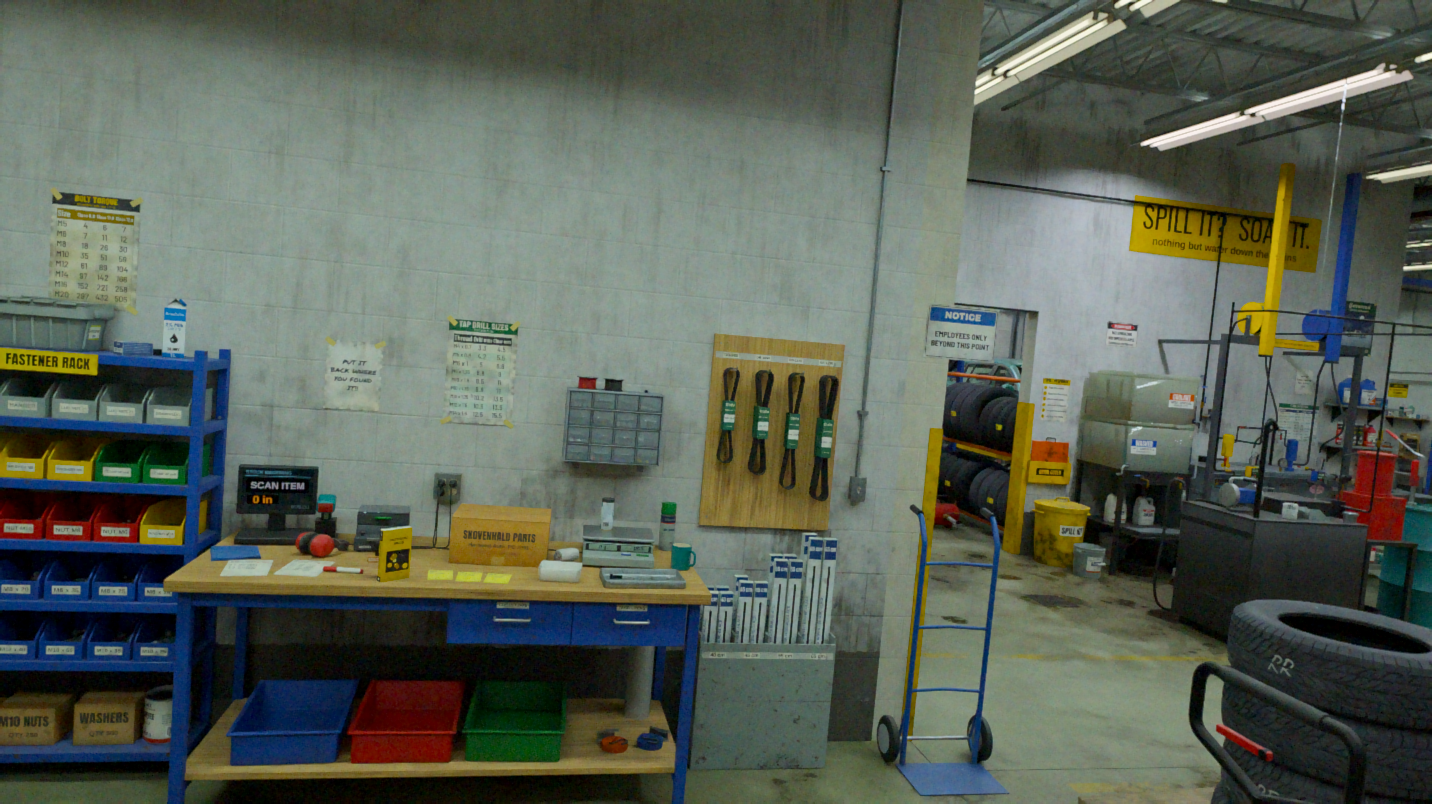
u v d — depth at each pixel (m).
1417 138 9.388
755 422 3.898
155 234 3.452
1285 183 7.988
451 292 3.685
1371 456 6.520
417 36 3.588
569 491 3.842
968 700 4.829
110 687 3.455
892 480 4.135
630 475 3.890
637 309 3.843
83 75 3.364
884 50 3.978
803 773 3.828
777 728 3.834
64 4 3.335
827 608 3.899
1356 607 6.316
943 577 7.586
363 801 3.313
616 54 3.748
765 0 3.856
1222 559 6.353
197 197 3.471
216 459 3.516
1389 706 2.736
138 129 3.414
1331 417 9.423
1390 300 9.468
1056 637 6.127
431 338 3.683
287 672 3.666
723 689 3.772
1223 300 9.064
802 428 4.007
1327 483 8.422
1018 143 8.494
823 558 3.879
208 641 3.533
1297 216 9.158
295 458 3.612
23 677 3.472
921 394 4.133
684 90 3.815
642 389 3.873
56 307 3.145
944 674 5.204
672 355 3.888
